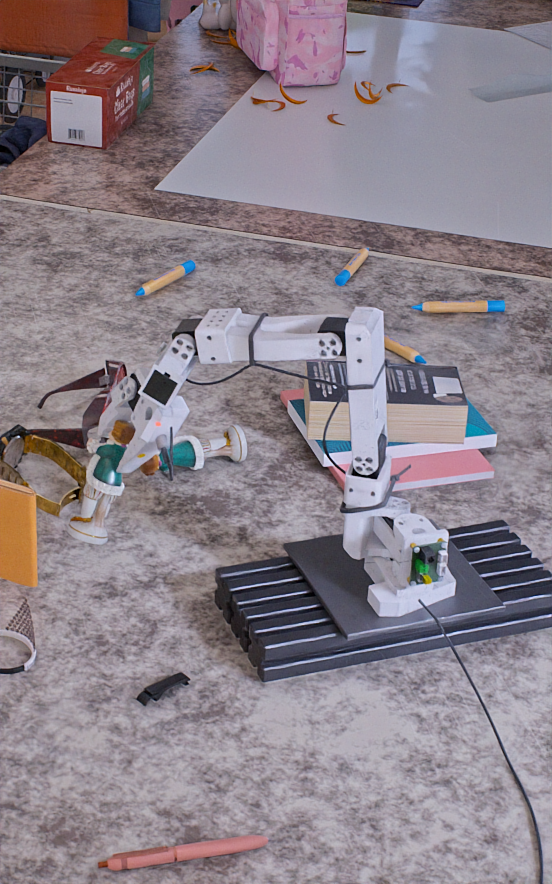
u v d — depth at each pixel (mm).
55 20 3460
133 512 1835
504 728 1549
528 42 3376
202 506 1851
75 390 2065
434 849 1412
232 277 2362
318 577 1660
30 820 1422
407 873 1386
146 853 1375
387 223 2558
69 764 1483
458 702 1579
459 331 2246
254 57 3097
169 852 1380
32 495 1659
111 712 1546
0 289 2299
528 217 2599
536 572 1694
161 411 1616
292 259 2423
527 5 3608
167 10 3630
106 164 2721
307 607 1629
